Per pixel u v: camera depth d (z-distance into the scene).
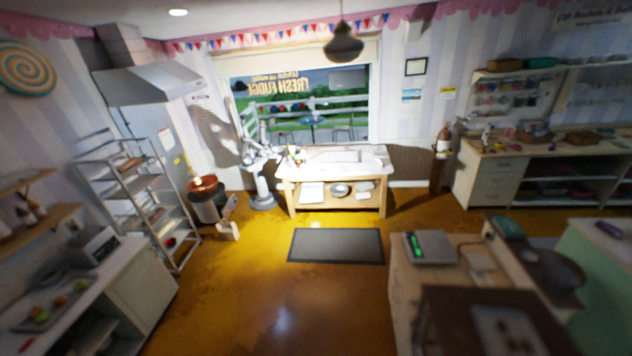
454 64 2.891
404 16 2.705
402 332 1.622
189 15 2.258
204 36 3.082
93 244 1.901
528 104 2.975
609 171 2.846
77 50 2.187
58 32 2.046
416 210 3.362
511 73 2.642
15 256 1.735
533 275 1.240
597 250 1.599
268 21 2.755
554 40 2.647
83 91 2.226
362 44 1.542
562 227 2.824
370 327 2.118
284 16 2.612
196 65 3.289
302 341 2.082
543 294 1.158
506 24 2.627
